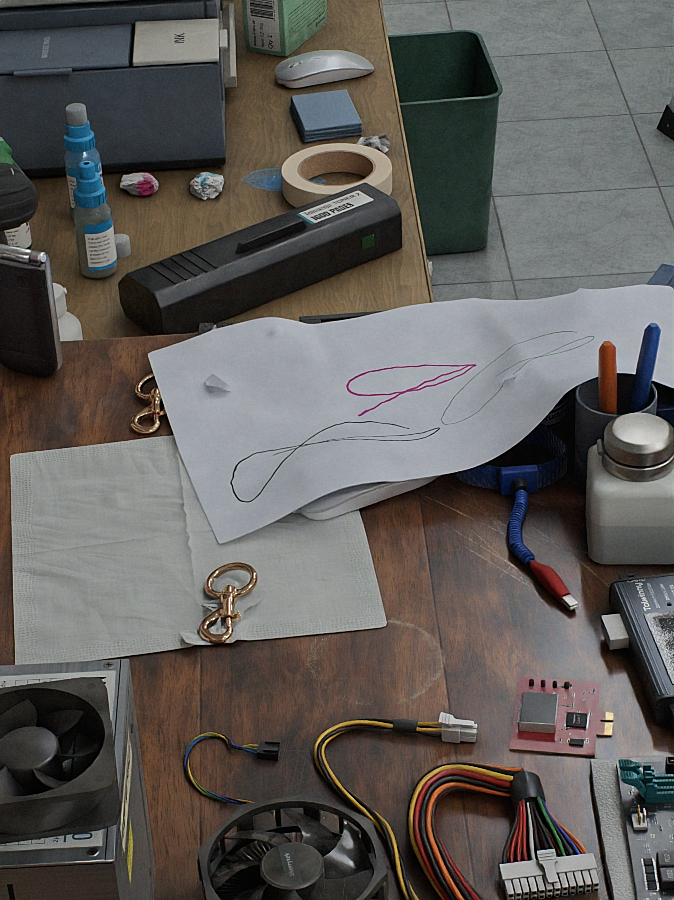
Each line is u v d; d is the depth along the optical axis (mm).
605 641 1287
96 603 1336
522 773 1167
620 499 1316
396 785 1191
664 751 1205
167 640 1302
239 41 2498
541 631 1297
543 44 4293
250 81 2404
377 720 1226
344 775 1199
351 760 1209
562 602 1315
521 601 1322
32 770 967
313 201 2126
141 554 1375
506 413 1447
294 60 2395
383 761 1207
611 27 4349
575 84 4130
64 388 1549
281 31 2436
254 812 1097
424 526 1391
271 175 2209
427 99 3687
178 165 2218
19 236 2056
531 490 1414
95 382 1554
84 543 1389
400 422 1477
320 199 2049
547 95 4094
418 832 1139
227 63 2378
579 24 4368
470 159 3478
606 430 1326
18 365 1560
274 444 1472
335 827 1165
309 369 1531
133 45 2201
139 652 1294
